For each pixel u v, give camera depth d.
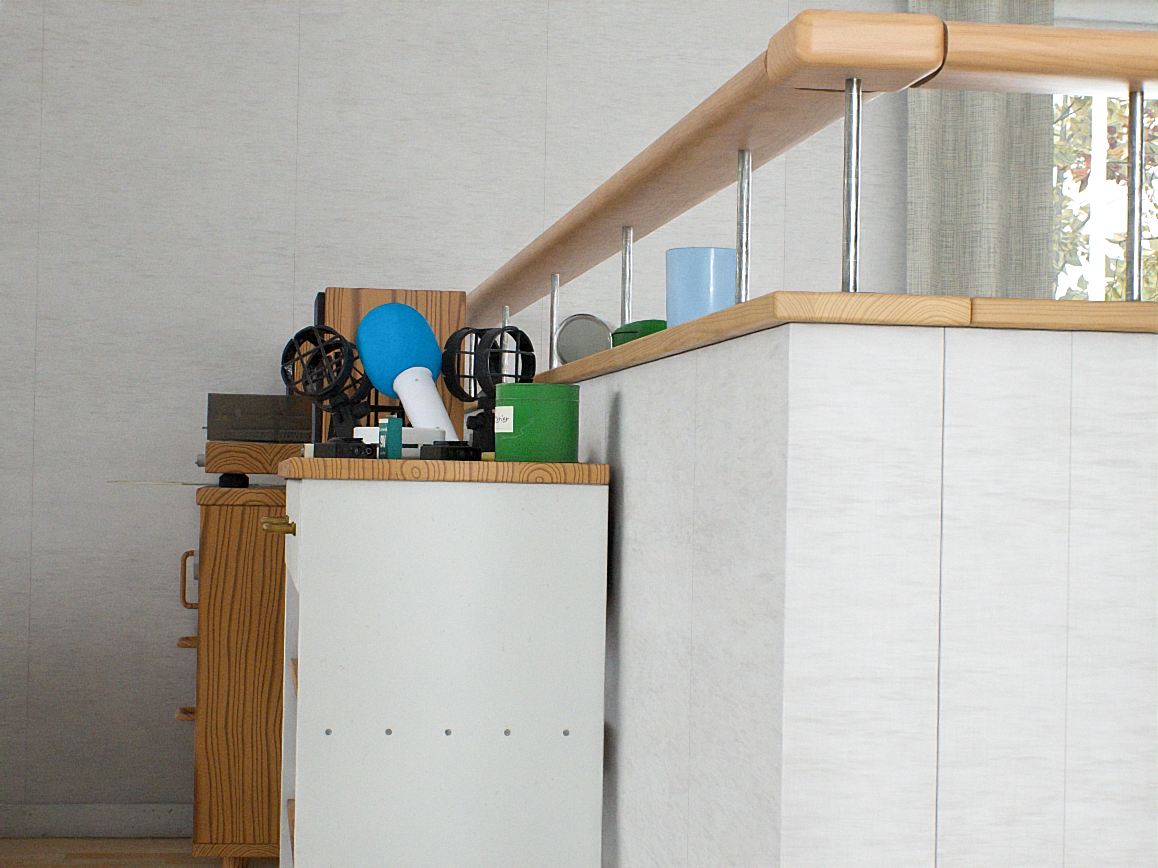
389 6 4.914
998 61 1.749
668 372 2.215
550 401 2.485
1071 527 1.750
